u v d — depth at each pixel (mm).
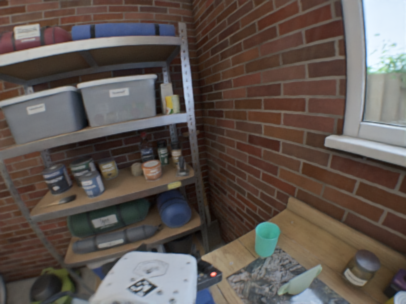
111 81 603
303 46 405
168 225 911
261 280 333
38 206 568
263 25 511
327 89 384
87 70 775
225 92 889
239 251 446
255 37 570
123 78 625
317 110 435
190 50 1052
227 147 1013
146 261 154
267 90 610
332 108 386
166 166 1027
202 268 180
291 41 436
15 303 567
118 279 112
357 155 342
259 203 822
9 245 687
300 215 550
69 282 786
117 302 83
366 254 240
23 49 392
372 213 307
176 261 159
